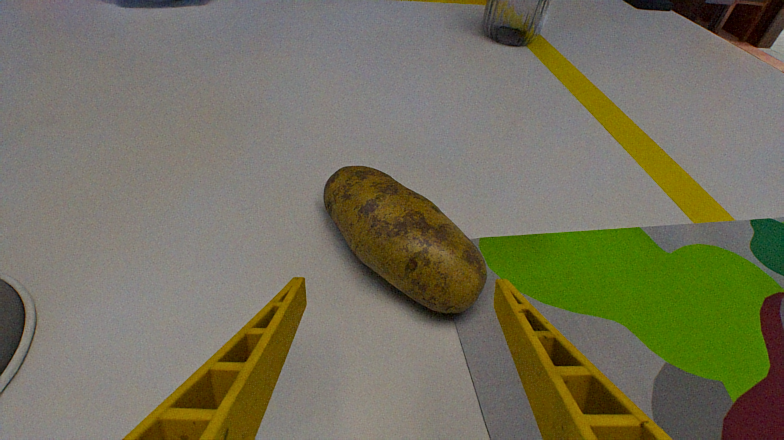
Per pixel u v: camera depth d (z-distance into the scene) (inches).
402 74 14.31
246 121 11.33
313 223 8.78
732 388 6.82
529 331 4.21
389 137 11.40
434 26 18.07
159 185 9.18
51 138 10.03
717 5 144.95
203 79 12.81
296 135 11.06
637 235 9.37
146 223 8.34
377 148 10.97
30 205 8.39
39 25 14.70
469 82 14.36
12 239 7.72
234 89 12.53
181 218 8.53
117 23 15.37
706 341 7.46
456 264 6.77
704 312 7.94
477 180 10.38
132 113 11.12
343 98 12.73
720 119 14.24
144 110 11.28
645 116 13.81
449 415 6.17
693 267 8.80
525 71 15.50
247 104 11.97
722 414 6.47
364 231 7.29
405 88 13.58
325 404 6.12
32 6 15.93
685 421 6.34
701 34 21.32
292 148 10.63
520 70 15.52
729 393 6.75
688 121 13.87
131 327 6.69
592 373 3.54
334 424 5.93
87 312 6.80
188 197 8.99
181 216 8.57
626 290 8.17
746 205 10.71
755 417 6.48
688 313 7.89
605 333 7.40
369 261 7.25
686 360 7.13
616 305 7.87
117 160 9.66
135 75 12.63
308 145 10.79
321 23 17.10
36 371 6.02
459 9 20.14
